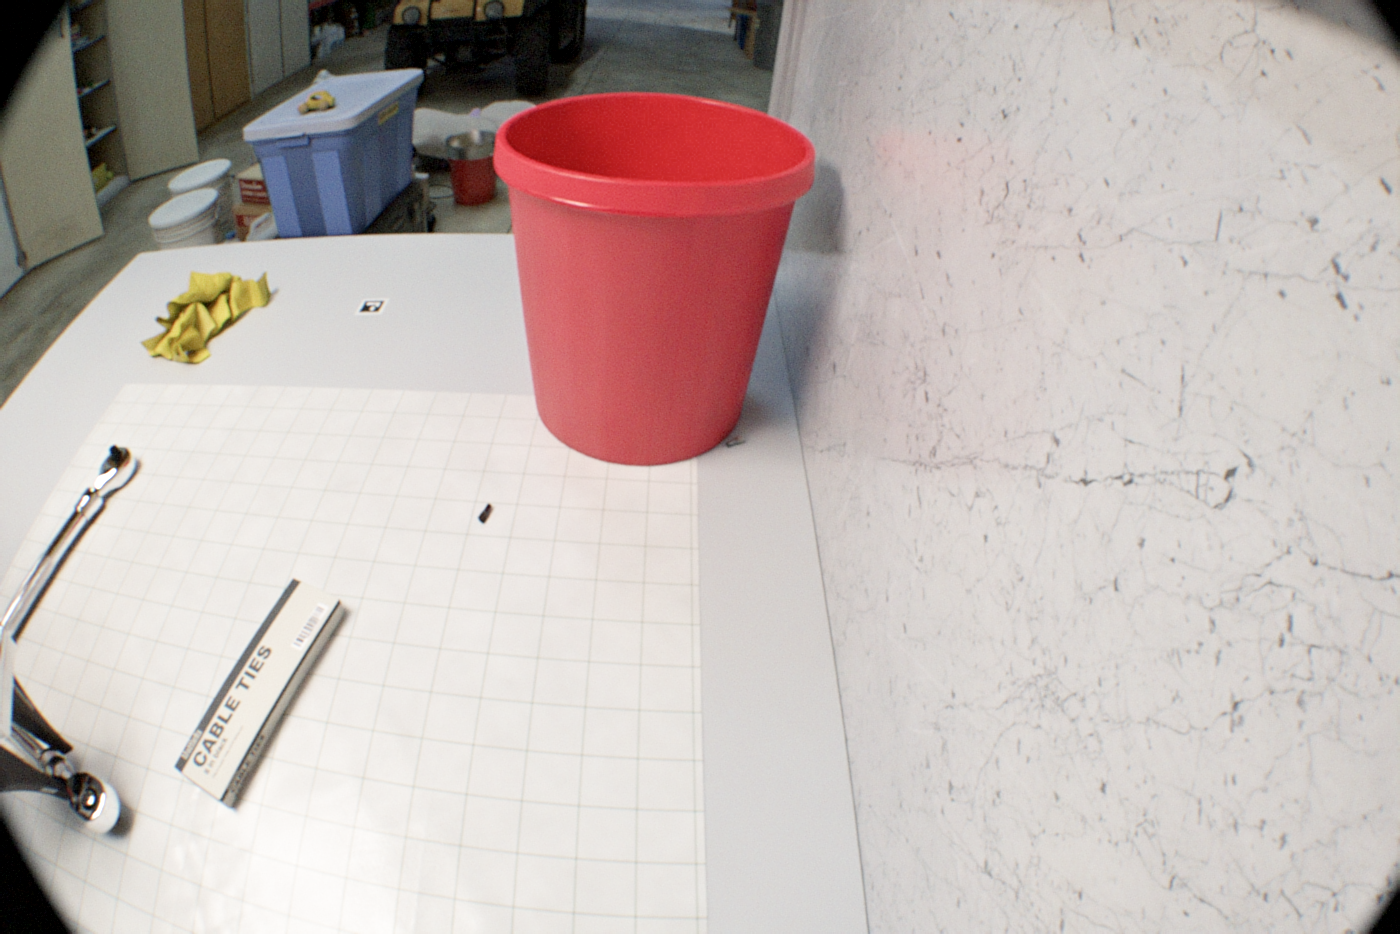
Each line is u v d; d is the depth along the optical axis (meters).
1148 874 0.183
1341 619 0.126
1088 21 0.238
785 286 0.988
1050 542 0.290
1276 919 0.118
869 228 0.588
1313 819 0.119
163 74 2.827
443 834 0.463
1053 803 0.255
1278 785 0.136
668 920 0.440
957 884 0.326
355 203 1.879
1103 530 0.250
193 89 3.524
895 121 0.514
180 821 0.406
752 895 0.461
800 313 0.875
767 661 0.618
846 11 0.660
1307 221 0.139
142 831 0.385
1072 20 0.251
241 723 0.468
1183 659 0.192
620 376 0.685
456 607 0.617
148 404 0.755
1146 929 0.173
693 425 0.755
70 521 0.563
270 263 1.043
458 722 0.535
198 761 0.432
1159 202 0.211
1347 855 0.102
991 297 0.358
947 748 0.371
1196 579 0.191
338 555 0.638
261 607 0.577
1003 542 0.335
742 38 5.947
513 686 0.568
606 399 0.709
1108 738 0.227
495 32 4.010
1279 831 0.130
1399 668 0.102
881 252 0.554
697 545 0.706
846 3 0.659
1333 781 0.116
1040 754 0.274
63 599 0.518
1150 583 0.216
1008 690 0.312
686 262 0.600
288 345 0.876
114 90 2.714
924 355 0.456
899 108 0.503
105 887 0.333
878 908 0.434
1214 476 0.186
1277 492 0.157
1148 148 0.213
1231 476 0.178
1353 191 0.118
